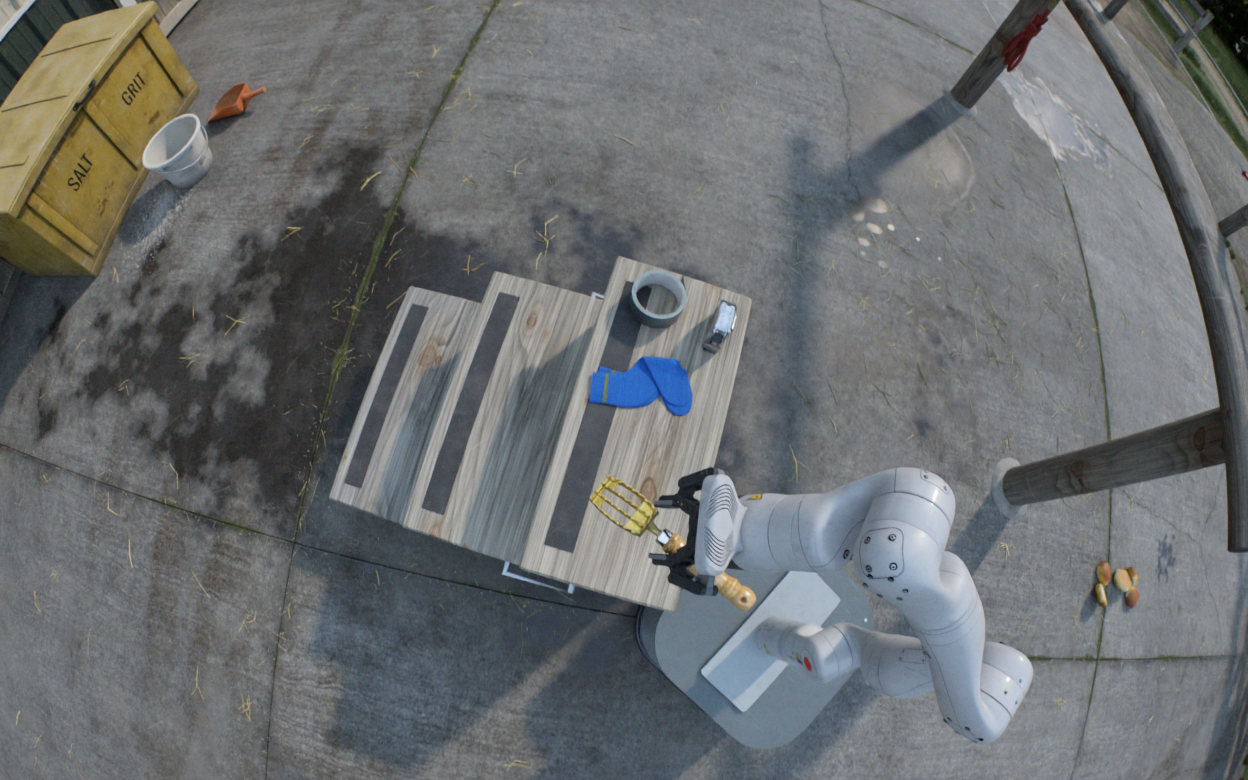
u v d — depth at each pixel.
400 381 1.353
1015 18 1.306
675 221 1.692
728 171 1.742
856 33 1.975
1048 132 2.005
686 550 0.589
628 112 1.766
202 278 1.582
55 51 1.010
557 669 1.453
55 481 1.428
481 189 1.677
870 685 0.719
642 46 1.841
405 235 1.636
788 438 1.593
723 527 0.486
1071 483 1.265
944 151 1.862
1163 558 1.626
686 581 0.587
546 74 1.784
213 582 1.427
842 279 1.697
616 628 1.480
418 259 1.624
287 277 1.595
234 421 1.510
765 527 0.476
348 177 1.667
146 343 1.533
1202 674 1.547
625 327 0.980
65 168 1.173
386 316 1.588
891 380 1.647
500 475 1.128
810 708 1.179
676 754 1.429
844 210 1.749
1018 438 1.651
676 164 1.734
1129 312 1.829
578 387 0.958
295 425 1.519
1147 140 0.783
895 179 1.800
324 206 1.644
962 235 1.782
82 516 1.419
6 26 0.742
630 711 1.444
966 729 0.471
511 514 1.117
